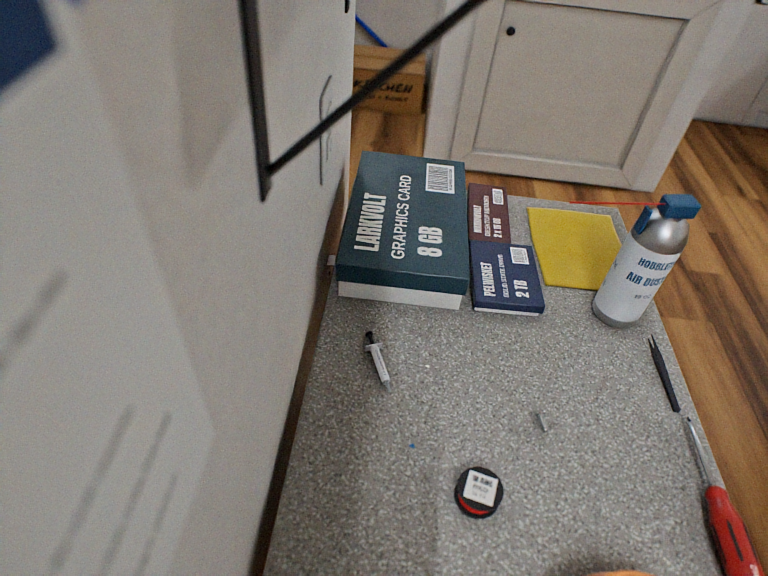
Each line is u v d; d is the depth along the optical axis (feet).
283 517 1.695
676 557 1.685
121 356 0.655
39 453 0.511
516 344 2.283
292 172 1.576
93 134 0.538
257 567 1.759
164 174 0.719
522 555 1.660
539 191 7.554
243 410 1.323
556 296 2.513
